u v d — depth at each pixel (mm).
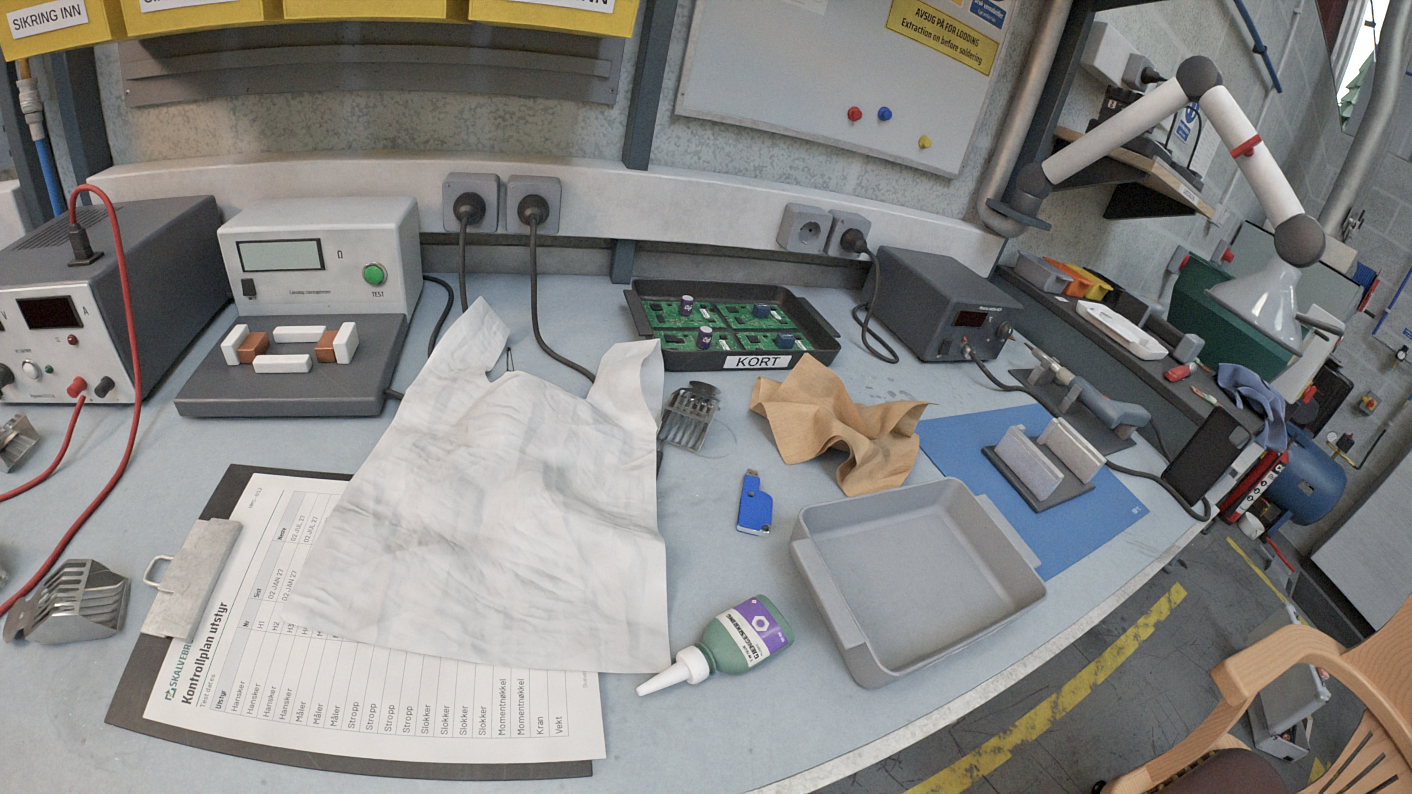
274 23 354
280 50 418
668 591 335
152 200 385
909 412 486
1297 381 929
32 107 244
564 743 229
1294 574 1607
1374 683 311
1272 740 792
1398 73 668
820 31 620
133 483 260
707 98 642
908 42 661
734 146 713
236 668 196
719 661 278
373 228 442
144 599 201
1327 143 1435
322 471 341
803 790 229
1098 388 793
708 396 516
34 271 226
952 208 912
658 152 686
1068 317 852
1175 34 780
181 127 420
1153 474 575
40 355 240
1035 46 699
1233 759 432
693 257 777
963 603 358
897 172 824
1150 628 1308
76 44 195
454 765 203
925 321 700
